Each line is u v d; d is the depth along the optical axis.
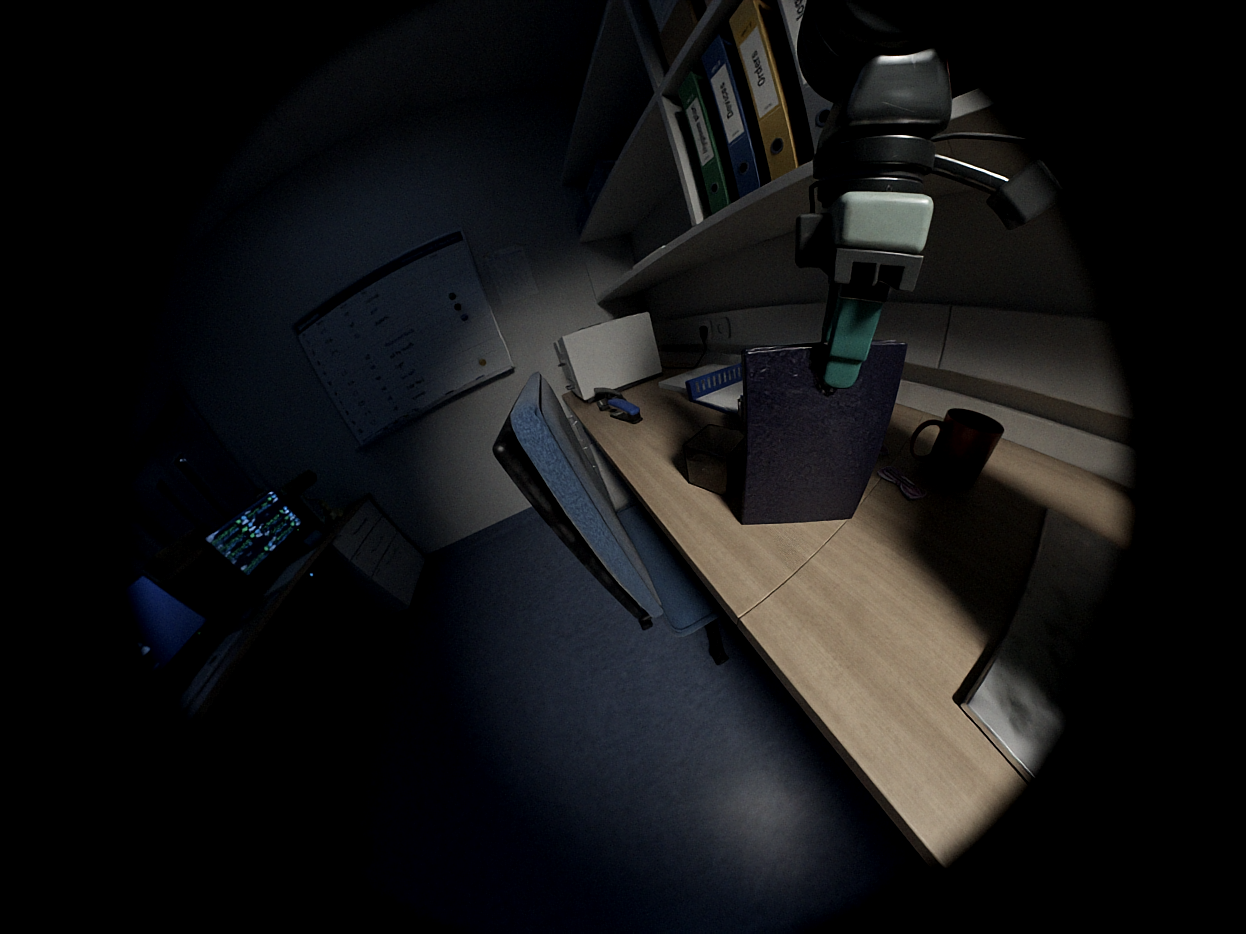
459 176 0.610
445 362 1.013
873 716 0.080
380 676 0.719
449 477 1.287
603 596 1.000
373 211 0.521
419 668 0.773
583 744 0.502
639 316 0.881
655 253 0.568
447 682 0.717
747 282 0.631
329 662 0.670
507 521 1.575
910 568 0.147
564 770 0.433
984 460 0.136
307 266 0.475
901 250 0.056
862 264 0.084
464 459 1.284
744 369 0.177
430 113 0.373
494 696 0.666
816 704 0.106
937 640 0.090
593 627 0.881
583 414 0.869
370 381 0.868
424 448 1.154
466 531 1.481
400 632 0.966
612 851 0.227
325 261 0.515
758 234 0.430
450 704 0.630
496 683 0.714
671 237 0.798
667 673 0.661
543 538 1.436
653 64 0.166
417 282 0.780
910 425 0.304
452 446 1.222
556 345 1.060
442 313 0.902
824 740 0.331
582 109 0.376
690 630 0.429
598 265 1.074
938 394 0.275
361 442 0.956
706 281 0.787
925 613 0.111
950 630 0.088
